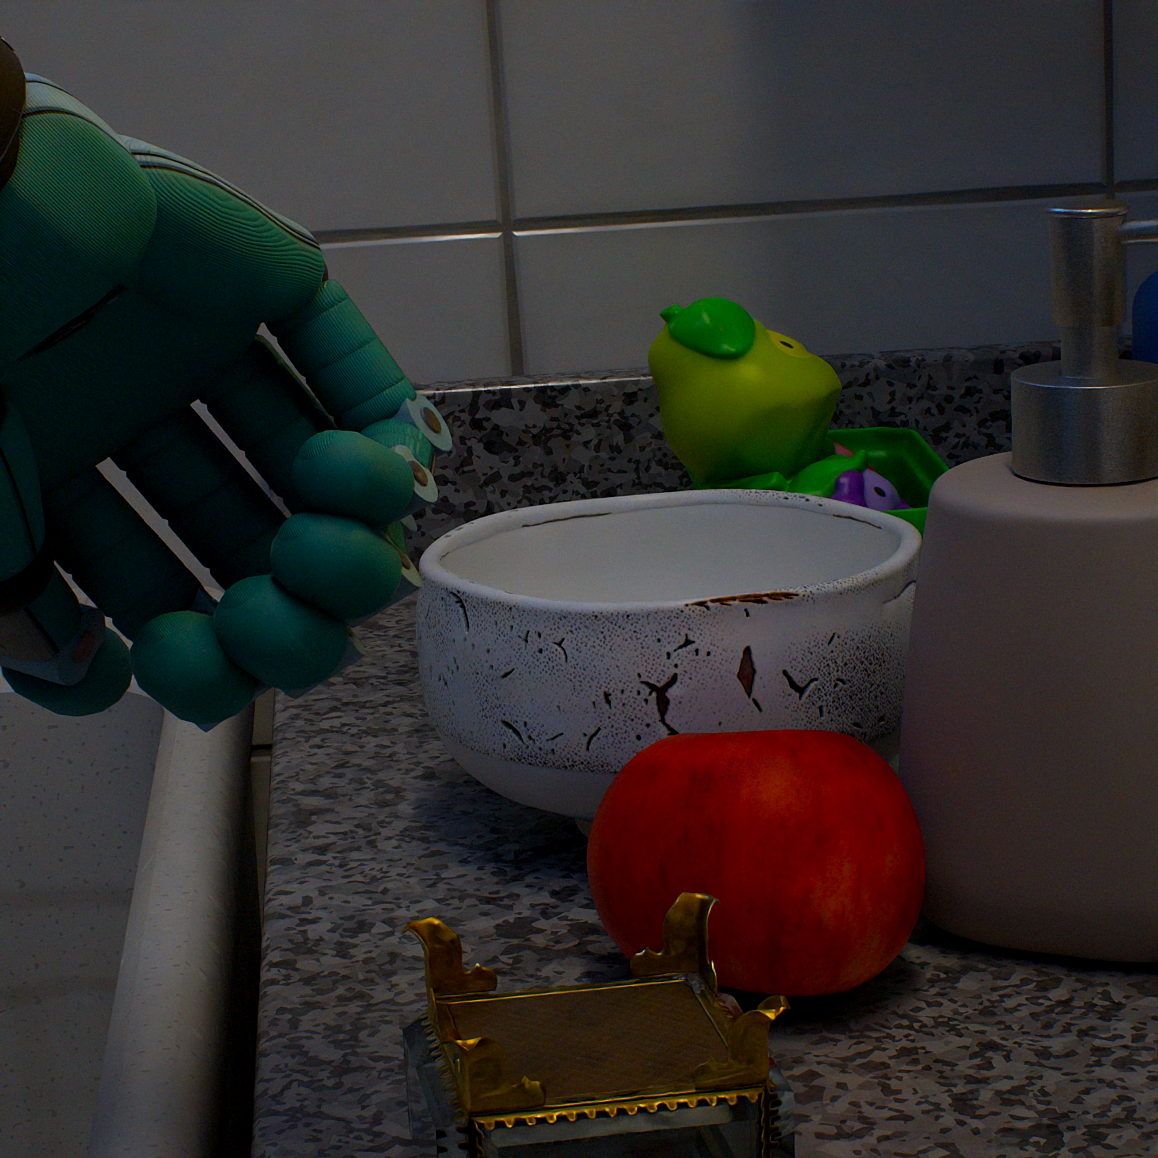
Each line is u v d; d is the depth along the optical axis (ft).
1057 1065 1.778
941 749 1.914
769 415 2.690
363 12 2.973
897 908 1.832
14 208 1.312
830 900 1.801
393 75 2.994
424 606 2.160
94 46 2.966
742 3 2.994
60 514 1.619
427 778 2.402
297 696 1.567
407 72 2.994
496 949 2.021
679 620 2.014
